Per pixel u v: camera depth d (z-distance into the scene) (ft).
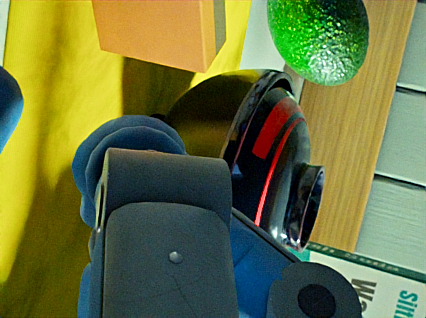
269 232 1.145
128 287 0.344
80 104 1.046
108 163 0.400
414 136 2.424
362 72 2.407
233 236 0.541
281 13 1.719
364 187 2.421
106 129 0.577
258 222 1.115
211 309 0.343
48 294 1.093
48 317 1.111
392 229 2.459
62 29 0.949
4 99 0.589
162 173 0.402
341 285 0.535
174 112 1.169
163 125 0.587
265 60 1.948
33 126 0.940
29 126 0.931
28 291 1.033
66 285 1.142
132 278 0.348
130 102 1.205
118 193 0.390
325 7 1.677
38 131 0.954
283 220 1.178
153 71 1.263
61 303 1.141
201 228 0.378
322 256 2.059
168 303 0.339
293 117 1.189
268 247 0.545
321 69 1.734
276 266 0.533
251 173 1.096
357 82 2.413
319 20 1.678
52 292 1.103
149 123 0.574
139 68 1.206
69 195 1.081
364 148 2.415
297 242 1.188
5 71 0.604
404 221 2.446
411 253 2.443
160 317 0.333
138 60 1.195
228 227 0.401
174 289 0.345
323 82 1.781
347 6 1.691
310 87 2.462
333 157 2.448
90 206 0.577
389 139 2.449
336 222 2.454
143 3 0.962
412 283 1.986
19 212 0.959
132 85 1.196
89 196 0.559
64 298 1.147
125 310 0.335
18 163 0.928
